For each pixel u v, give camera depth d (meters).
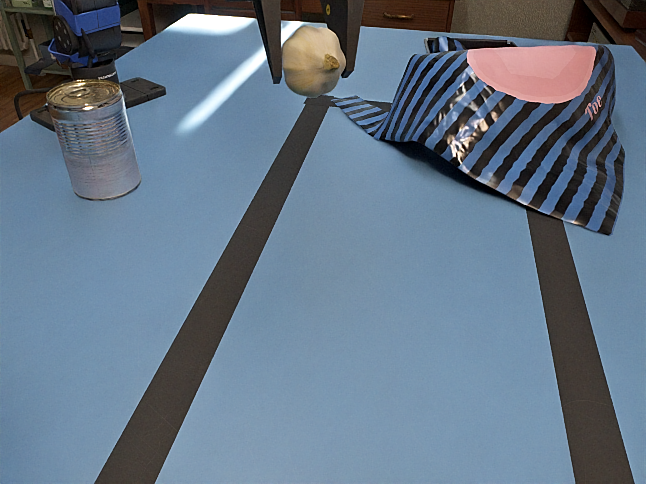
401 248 0.526
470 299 0.469
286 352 0.417
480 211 0.581
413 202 0.594
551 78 0.624
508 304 0.465
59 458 0.344
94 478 0.333
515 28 2.707
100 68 0.739
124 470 0.338
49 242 0.526
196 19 1.182
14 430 0.359
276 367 0.405
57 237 0.533
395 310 0.457
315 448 0.352
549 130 0.619
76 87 0.565
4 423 0.364
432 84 0.660
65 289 0.472
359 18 0.378
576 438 0.360
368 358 0.414
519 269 0.503
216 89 0.854
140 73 0.907
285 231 0.547
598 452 0.352
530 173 0.594
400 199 0.599
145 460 0.343
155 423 0.365
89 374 0.398
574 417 0.374
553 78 0.624
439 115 0.621
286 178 0.632
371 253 0.519
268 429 0.363
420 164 0.664
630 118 0.786
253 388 0.390
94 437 0.356
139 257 0.509
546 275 0.496
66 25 0.677
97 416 0.369
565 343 0.429
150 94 0.809
